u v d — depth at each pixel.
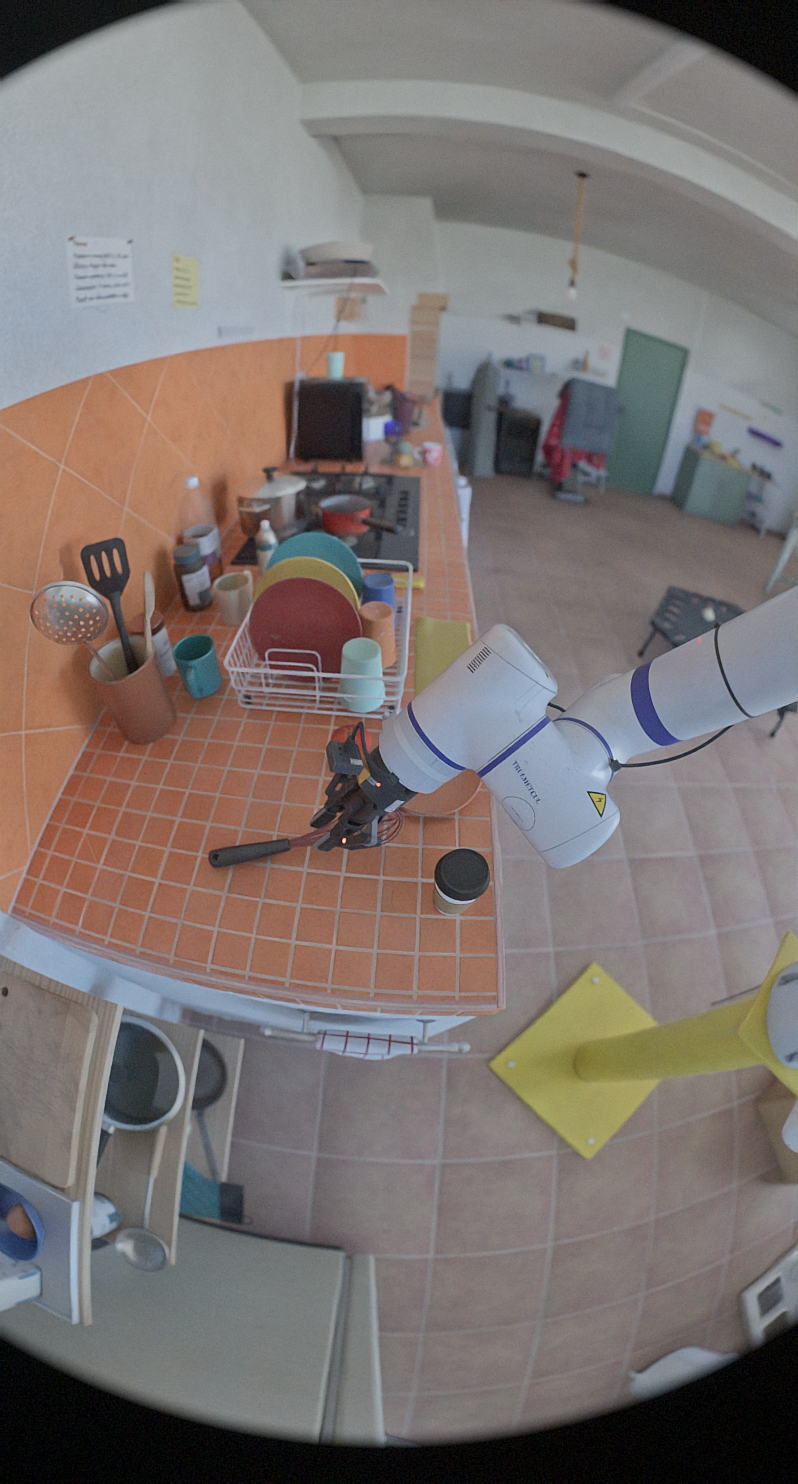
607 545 3.538
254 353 1.212
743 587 3.352
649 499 4.746
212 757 0.730
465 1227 0.698
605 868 1.566
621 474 4.762
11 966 0.439
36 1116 0.289
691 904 1.435
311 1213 0.728
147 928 0.522
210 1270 0.378
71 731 0.688
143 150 0.303
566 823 0.420
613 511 4.199
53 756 0.637
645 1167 0.765
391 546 1.238
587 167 1.112
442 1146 0.907
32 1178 0.223
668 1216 0.597
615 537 3.692
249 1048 1.101
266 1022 1.064
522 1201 0.750
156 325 0.672
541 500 4.160
